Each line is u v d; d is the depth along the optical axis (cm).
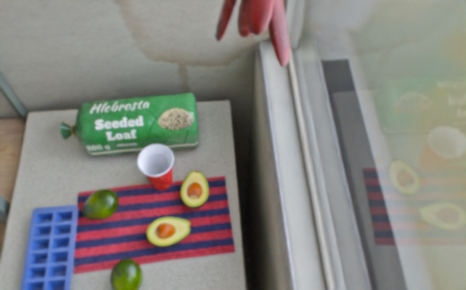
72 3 94.4
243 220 192.7
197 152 112.4
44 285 94.8
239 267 97.5
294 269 78.7
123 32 101.9
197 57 109.8
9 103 122.0
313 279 77.7
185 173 109.7
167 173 99.6
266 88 97.7
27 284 95.7
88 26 100.0
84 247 101.3
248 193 166.6
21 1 93.4
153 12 97.2
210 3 95.7
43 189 109.8
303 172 88.0
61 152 114.8
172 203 105.3
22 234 104.3
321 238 80.3
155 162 105.6
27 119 120.7
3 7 94.6
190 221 102.8
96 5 95.1
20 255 101.8
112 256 100.0
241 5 44.6
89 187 109.3
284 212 83.2
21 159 114.4
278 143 91.6
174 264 98.6
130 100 106.6
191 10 97.1
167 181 103.3
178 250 99.8
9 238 104.0
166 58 109.7
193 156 111.9
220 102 119.7
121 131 104.0
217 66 112.9
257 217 132.1
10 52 106.2
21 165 113.5
